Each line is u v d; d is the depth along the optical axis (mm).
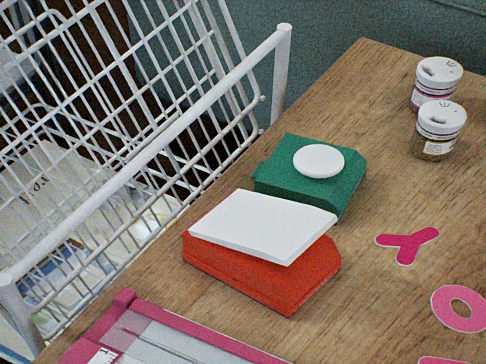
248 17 1101
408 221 768
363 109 861
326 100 869
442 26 954
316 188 746
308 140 783
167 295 716
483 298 714
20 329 705
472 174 804
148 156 720
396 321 700
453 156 819
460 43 960
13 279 640
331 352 681
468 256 742
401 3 962
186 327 673
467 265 736
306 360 676
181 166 1516
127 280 726
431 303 711
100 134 1567
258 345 685
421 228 762
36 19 679
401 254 742
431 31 967
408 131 841
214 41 1175
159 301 712
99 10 1803
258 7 1076
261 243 650
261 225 669
